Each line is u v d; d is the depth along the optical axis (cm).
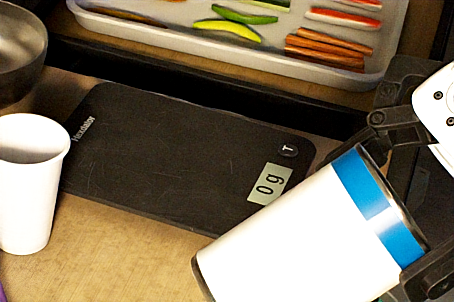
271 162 113.4
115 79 140.6
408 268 66.9
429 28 154.2
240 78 140.3
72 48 139.8
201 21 146.9
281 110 136.9
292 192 69.2
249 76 140.8
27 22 119.7
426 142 73.1
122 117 116.3
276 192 110.0
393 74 74.2
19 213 99.1
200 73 137.5
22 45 120.7
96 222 106.8
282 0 154.1
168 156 112.3
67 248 103.7
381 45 148.6
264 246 67.5
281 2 152.4
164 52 142.7
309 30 148.0
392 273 67.4
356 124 135.3
